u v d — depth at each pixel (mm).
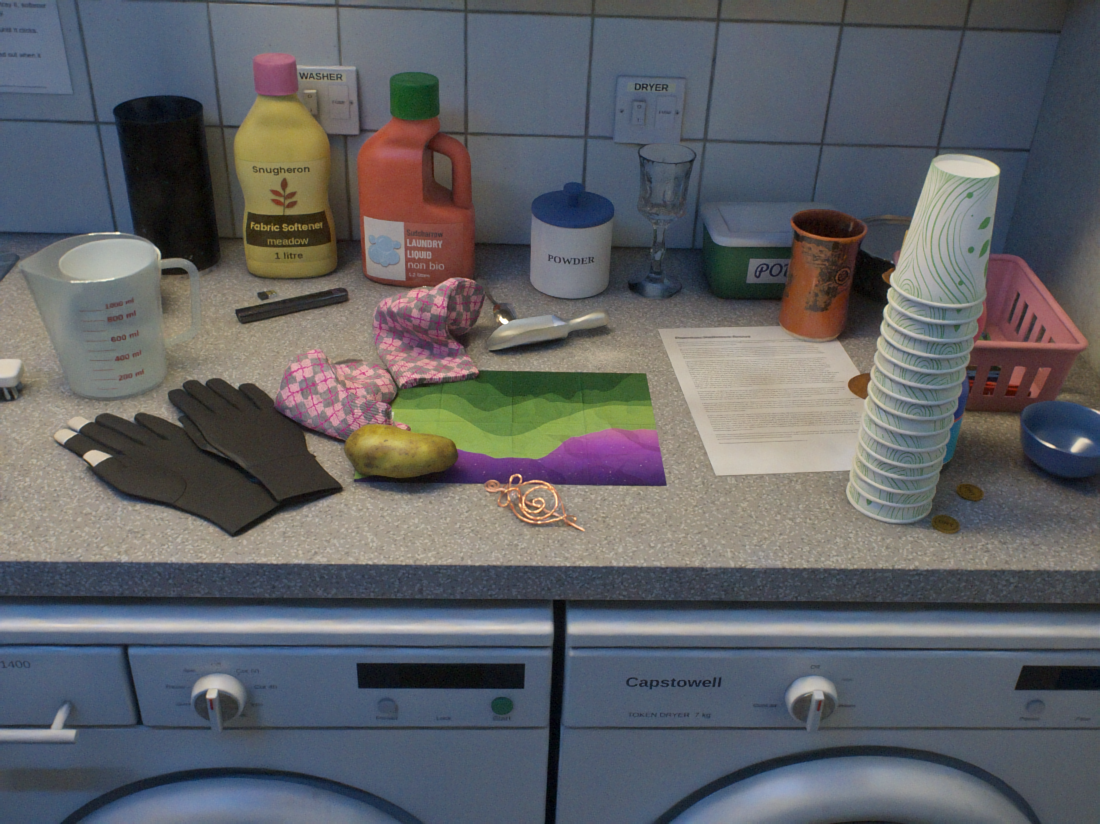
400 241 1408
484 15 1401
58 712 1032
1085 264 1371
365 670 1037
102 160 1479
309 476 1083
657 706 1077
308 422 1154
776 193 1538
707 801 1137
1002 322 1405
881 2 1411
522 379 1267
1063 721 1109
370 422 1123
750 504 1095
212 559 994
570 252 1401
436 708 1067
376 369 1239
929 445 1037
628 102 1454
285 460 1101
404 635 1020
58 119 1448
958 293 956
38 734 1008
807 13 1415
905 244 976
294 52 1416
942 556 1042
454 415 1201
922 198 949
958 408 1112
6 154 1470
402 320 1263
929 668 1064
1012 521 1090
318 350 1185
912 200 1551
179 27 1395
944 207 930
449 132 1479
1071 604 1085
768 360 1327
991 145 1514
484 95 1453
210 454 1112
